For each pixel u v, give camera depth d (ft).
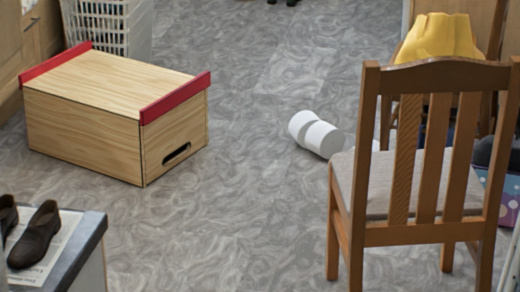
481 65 9.327
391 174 10.820
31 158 14.616
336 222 11.408
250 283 12.021
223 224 13.121
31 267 6.977
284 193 13.776
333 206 11.632
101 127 13.867
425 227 10.381
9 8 5.705
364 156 9.794
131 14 15.728
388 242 10.420
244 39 18.350
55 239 7.278
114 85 14.342
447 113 9.620
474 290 11.864
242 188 13.891
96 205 13.518
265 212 13.367
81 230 7.385
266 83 16.754
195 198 13.670
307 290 11.898
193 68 17.273
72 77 14.582
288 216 13.281
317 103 16.117
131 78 14.539
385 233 10.368
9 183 14.008
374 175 10.811
